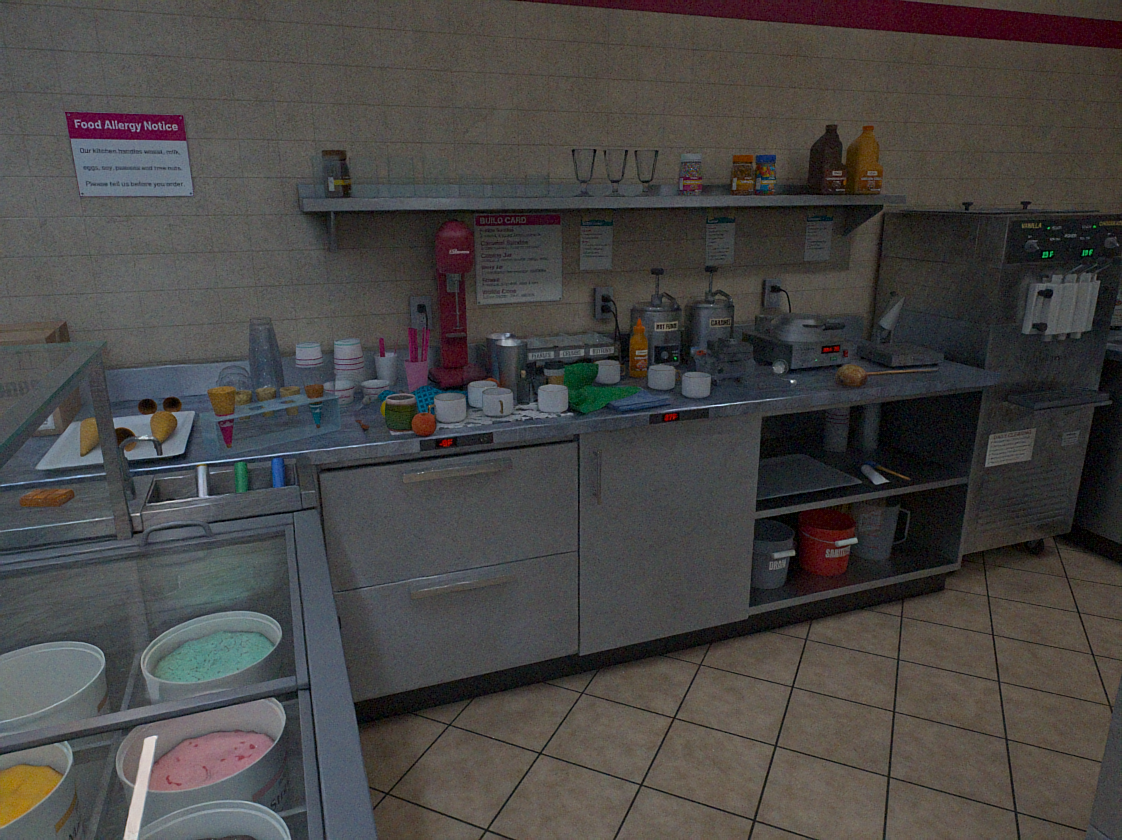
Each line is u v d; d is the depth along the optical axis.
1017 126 3.409
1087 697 2.449
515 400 2.417
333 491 2.034
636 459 2.338
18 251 2.242
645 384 2.610
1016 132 3.416
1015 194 3.506
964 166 3.364
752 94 2.925
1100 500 3.279
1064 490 3.211
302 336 2.578
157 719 1.051
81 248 2.294
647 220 2.907
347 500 2.053
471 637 2.296
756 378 2.688
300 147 2.429
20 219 2.224
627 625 2.488
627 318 2.983
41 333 2.083
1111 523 3.246
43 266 2.273
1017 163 3.464
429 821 1.974
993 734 2.283
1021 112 3.397
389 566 2.145
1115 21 3.448
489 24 2.532
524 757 2.193
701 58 2.817
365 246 2.574
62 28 2.146
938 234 3.018
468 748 2.229
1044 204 3.583
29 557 1.484
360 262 2.582
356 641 2.168
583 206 2.553
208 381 2.489
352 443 2.013
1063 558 3.362
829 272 3.259
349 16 2.384
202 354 2.485
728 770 2.143
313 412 2.103
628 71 2.734
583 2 2.617
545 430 2.177
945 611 2.944
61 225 2.262
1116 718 1.415
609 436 2.284
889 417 3.252
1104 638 2.768
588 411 2.291
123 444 1.616
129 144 2.266
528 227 2.748
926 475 2.914
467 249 2.462
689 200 2.682
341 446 1.989
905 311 3.215
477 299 2.751
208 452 1.947
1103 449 3.245
